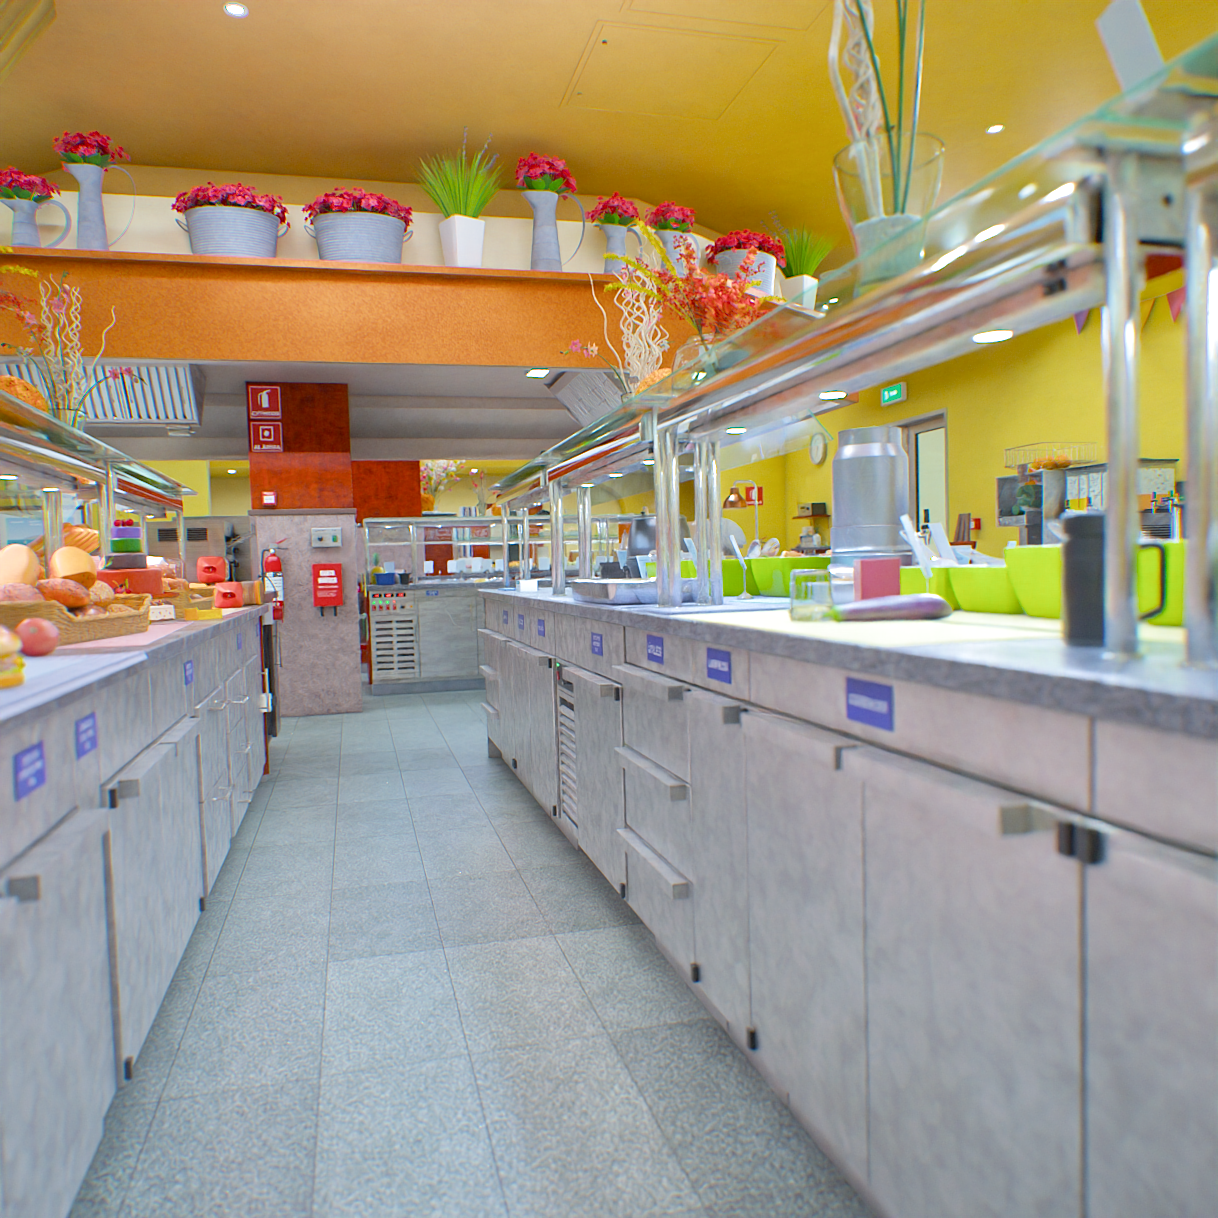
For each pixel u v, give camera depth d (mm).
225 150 4351
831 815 1446
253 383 6824
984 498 7472
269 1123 1813
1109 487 1013
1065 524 1171
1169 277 5723
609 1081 1925
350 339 4136
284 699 6953
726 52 3633
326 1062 2033
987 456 7416
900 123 1610
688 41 3548
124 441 7336
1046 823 993
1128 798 901
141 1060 2064
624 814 2581
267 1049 2096
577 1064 1995
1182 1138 842
